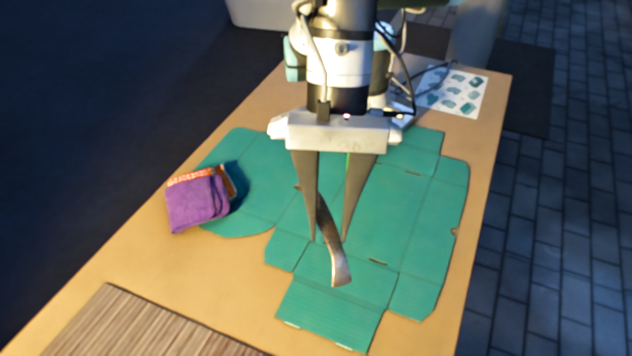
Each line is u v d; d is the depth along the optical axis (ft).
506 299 4.918
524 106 7.577
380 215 2.598
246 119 3.269
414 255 2.395
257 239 2.473
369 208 2.636
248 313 2.149
